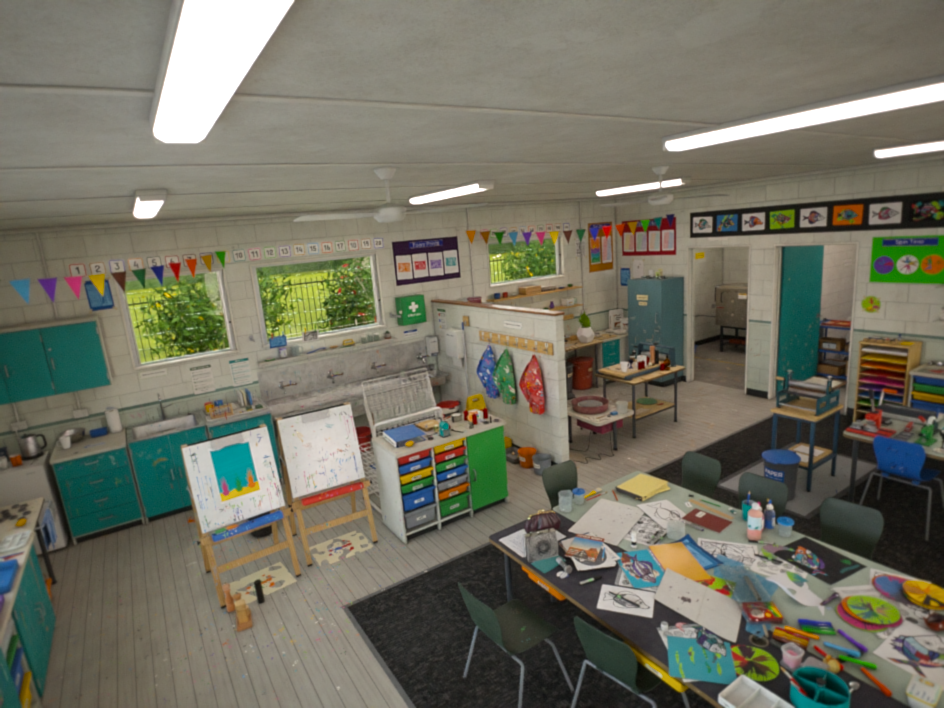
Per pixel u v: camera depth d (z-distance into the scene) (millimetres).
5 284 4802
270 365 6195
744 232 7063
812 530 4175
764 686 2094
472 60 1339
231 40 908
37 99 1310
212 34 875
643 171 4712
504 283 7858
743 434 6128
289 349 6287
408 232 6888
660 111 2158
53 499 4774
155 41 1041
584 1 1036
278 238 6041
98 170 2353
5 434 4955
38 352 4737
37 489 4655
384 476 4615
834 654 2211
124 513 5064
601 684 2943
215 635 3581
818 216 6269
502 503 5048
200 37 887
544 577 2900
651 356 6549
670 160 3997
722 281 10700
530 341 5547
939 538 3912
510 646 2764
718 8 1119
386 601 3796
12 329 4613
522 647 2754
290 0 802
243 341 5997
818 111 2204
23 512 3980
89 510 4903
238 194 3805
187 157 2261
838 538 3254
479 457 4771
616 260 8993
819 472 5080
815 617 2427
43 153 1908
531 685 2979
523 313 5588
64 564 4590
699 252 10173
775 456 4642
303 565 4315
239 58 996
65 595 4143
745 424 6413
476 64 1373
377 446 4620
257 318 6043
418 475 4487
